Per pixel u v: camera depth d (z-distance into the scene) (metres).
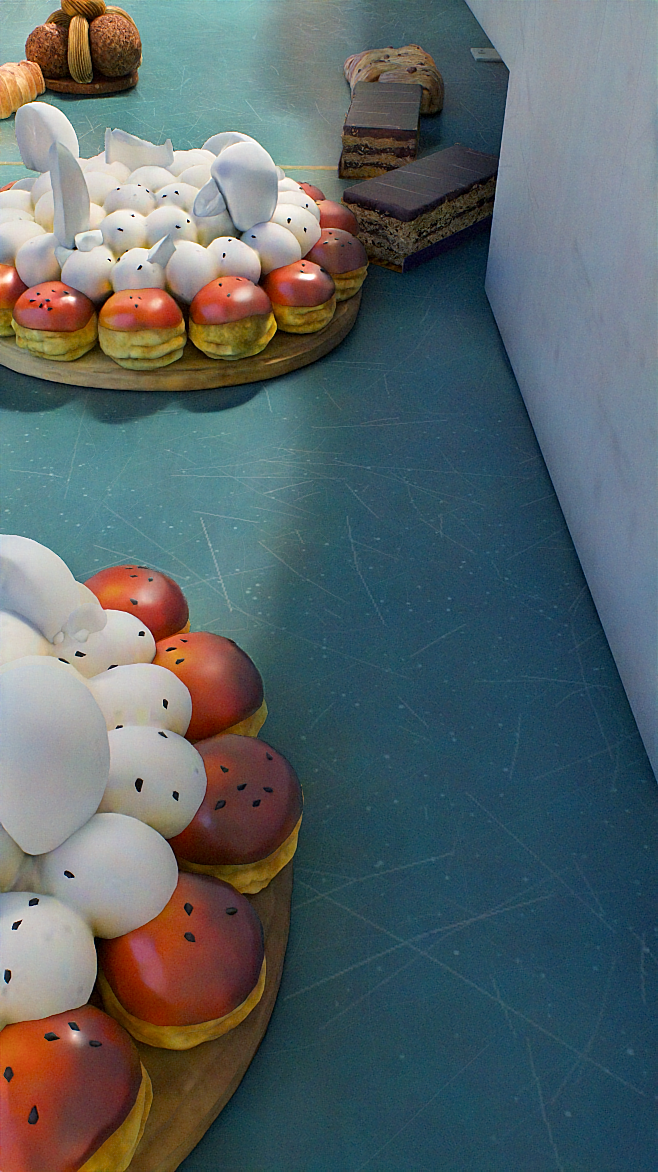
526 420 0.489
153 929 0.233
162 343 0.483
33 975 0.212
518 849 0.301
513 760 0.328
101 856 0.230
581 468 0.398
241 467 0.452
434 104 0.865
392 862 0.297
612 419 0.360
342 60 1.005
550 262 0.444
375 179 0.641
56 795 0.224
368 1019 0.261
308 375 0.517
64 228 0.499
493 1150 0.237
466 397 0.505
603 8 0.368
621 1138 0.240
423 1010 0.263
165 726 0.272
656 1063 0.254
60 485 0.438
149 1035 0.233
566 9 0.417
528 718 0.342
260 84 0.931
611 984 0.270
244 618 0.376
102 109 0.859
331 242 0.541
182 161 0.553
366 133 0.726
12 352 0.509
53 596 0.286
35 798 0.222
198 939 0.232
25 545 0.291
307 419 0.485
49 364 0.501
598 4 0.374
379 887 0.290
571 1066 0.253
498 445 0.471
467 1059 0.254
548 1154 0.237
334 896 0.288
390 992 0.266
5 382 0.504
